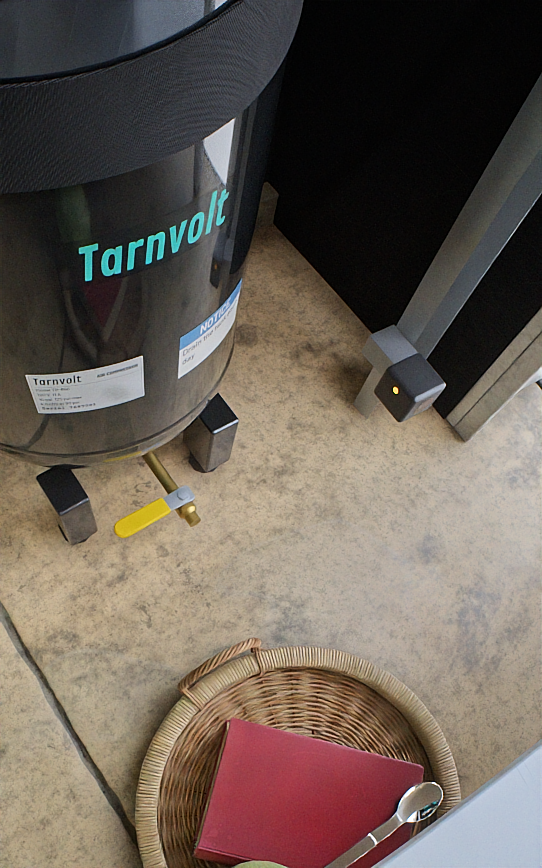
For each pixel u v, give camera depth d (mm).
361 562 698
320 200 693
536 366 567
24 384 387
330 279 771
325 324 766
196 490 710
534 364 568
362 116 574
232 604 684
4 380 384
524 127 368
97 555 691
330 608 686
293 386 744
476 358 630
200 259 321
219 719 647
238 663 632
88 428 452
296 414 735
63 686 661
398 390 562
